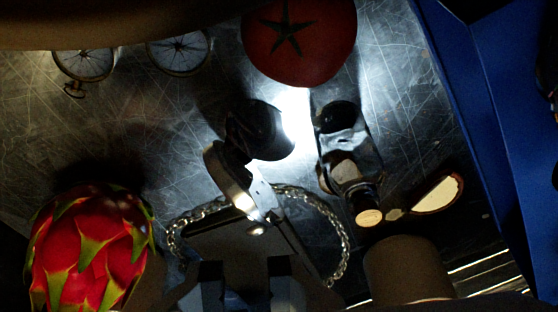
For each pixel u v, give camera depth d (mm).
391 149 315
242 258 381
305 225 375
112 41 112
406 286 342
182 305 137
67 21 107
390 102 283
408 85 274
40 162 301
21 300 362
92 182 294
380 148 313
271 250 375
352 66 261
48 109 269
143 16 107
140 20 108
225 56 251
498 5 133
